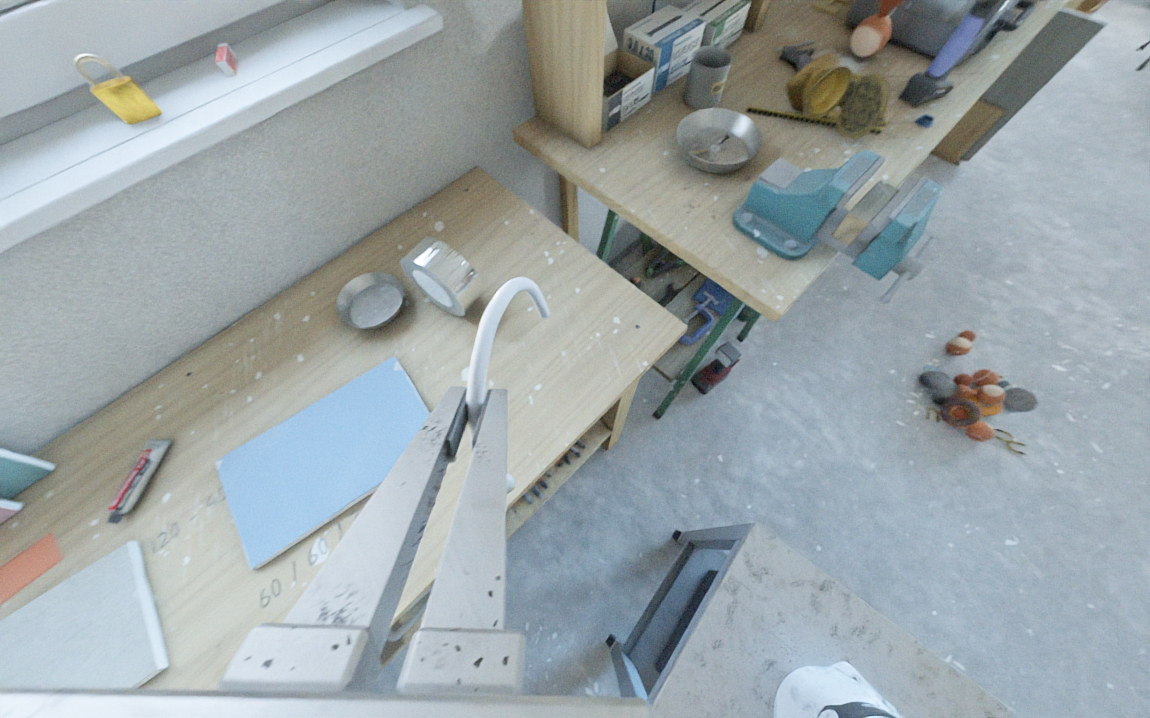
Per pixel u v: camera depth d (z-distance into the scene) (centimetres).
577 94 67.2
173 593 49.9
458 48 65.3
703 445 136.6
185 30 48.6
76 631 47.2
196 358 64.0
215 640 47.7
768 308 59.7
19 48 41.4
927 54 84.3
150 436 58.6
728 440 137.1
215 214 56.1
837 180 52.3
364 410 58.4
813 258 62.9
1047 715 104.7
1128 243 170.1
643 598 117.6
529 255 71.8
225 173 53.9
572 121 72.5
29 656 46.2
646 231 68.4
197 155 50.7
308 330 65.9
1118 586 116.7
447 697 6.1
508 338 64.6
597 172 72.0
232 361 63.7
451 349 63.9
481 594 9.2
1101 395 141.6
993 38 87.7
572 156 73.9
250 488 53.9
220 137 47.7
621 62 79.2
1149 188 183.4
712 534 88.7
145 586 49.8
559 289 68.5
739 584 65.4
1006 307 157.7
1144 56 226.5
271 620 48.4
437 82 66.4
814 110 74.9
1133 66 222.7
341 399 59.2
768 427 138.8
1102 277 163.0
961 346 143.8
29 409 55.1
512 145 86.8
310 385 61.6
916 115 77.1
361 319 65.0
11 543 52.7
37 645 46.6
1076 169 189.4
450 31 62.8
